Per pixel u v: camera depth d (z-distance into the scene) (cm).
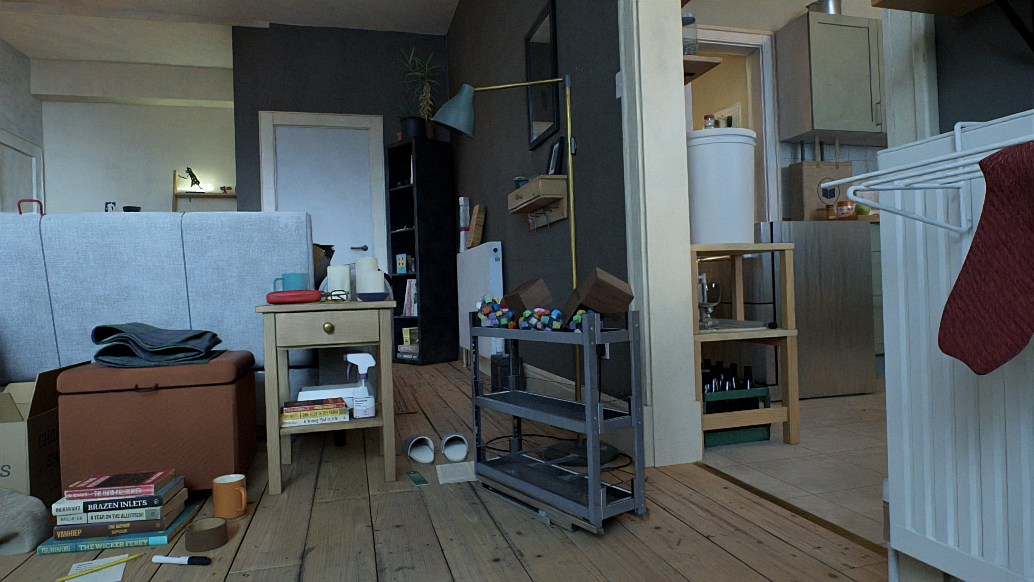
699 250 202.5
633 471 188.1
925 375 85.6
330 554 134.8
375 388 231.9
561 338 142.4
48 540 141.8
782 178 387.8
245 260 222.5
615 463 197.4
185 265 217.9
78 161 582.0
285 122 506.4
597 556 129.3
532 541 138.3
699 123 463.1
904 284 88.6
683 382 194.7
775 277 286.7
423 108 500.1
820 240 292.3
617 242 213.6
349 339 182.1
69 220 205.5
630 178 198.5
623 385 212.7
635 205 195.7
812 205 372.1
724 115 428.3
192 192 595.6
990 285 57.9
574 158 250.9
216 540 139.6
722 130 206.7
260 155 499.9
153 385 166.1
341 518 156.6
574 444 211.2
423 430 254.6
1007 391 74.4
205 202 611.3
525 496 155.7
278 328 176.8
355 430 258.9
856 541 131.0
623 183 207.5
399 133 505.6
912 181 73.9
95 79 567.3
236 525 153.8
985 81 88.8
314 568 128.0
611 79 213.9
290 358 235.2
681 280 195.0
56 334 211.9
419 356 481.8
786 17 391.2
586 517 136.7
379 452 218.8
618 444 213.4
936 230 82.9
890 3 86.6
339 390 204.1
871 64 368.7
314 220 513.6
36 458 165.0
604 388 228.8
